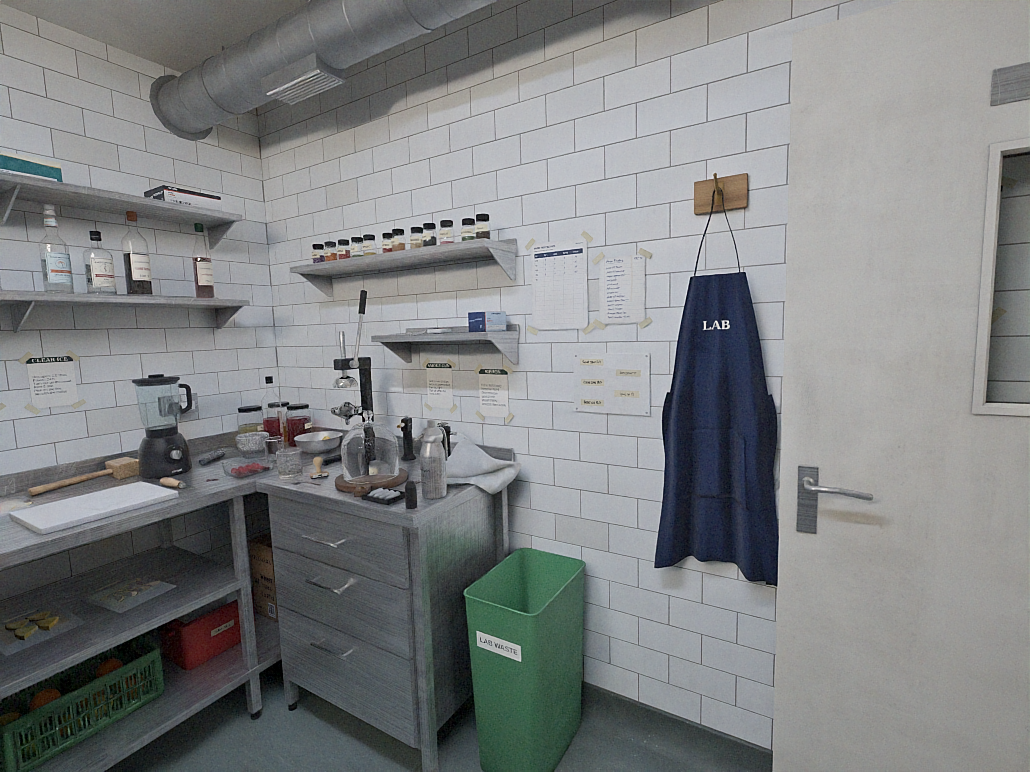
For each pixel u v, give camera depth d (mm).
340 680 1668
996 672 1057
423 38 1893
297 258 2413
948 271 1029
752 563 1409
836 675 1215
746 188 1365
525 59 1686
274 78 1746
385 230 2098
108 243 1956
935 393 1061
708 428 1447
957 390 1042
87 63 1885
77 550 1902
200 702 1679
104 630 1500
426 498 1529
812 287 1156
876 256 1088
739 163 1386
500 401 1880
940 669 1107
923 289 1053
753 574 1413
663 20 1451
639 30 1486
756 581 1420
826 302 1145
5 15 1693
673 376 1495
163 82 2095
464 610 1705
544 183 1698
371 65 2042
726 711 1568
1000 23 952
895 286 1077
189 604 1640
